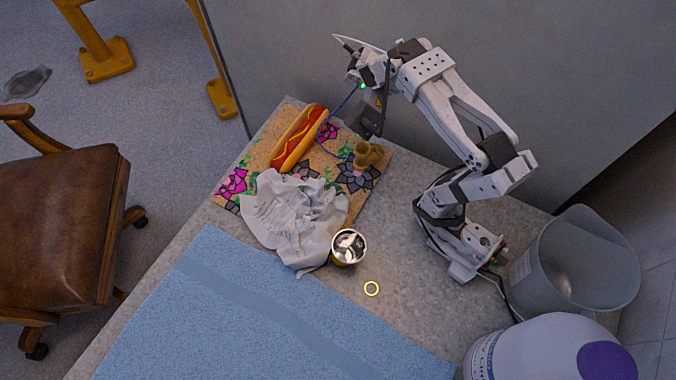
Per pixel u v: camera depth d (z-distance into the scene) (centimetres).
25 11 216.0
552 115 51.1
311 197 60.3
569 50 43.0
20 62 199.1
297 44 65.8
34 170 113.5
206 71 194.9
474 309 55.4
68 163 114.1
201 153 173.5
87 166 115.6
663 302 47.9
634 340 49.7
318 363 52.2
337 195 63.2
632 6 36.7
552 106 50.0
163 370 52.0
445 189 45.7
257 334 53.9
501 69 49.4
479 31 46.7
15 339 139.5
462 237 52.7
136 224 153.2
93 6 217.2
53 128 180.5
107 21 211.7
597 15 38.8
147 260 151.9
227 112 179.6
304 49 65.9
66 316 142.9
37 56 200.8
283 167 62.6
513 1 41.9
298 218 59.3
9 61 199.5
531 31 43.5
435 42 51.2
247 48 74.2
